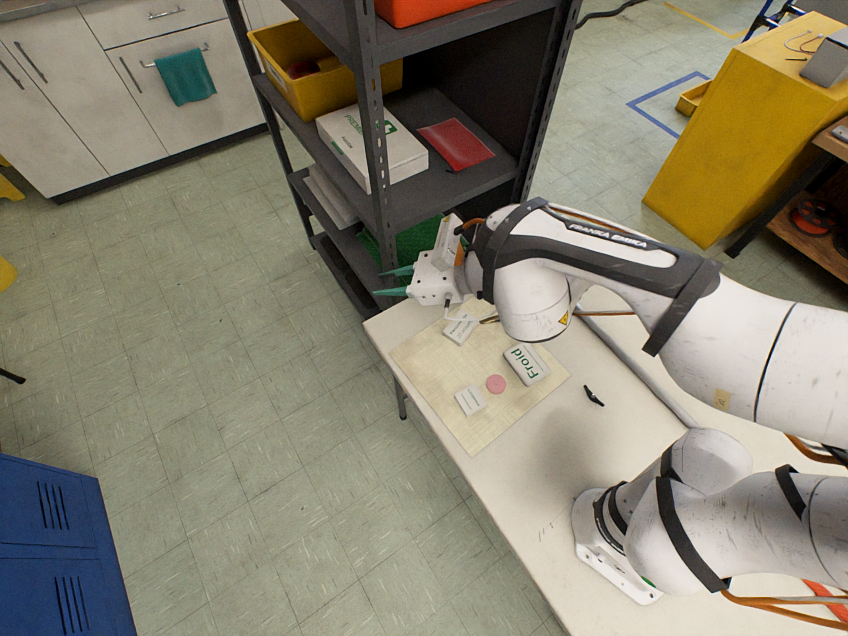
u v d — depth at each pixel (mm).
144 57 2031
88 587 1283
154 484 1608
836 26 1827
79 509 1428
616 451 975
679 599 829
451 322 1118
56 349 1893
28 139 2008
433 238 1498
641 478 697
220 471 1636
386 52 724
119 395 1787
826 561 406
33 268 2123
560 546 873
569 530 888
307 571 1470
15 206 2340
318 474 1637
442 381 1054
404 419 1749
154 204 2367
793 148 1711
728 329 342
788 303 344
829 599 422
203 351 1901
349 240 1605
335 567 1478
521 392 1043
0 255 2027
